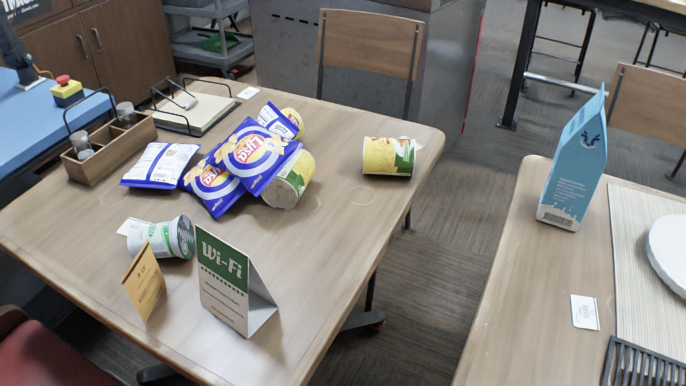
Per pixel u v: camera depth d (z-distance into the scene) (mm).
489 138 2384
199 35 3026
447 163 2199
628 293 643
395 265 1680
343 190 859
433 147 977
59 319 1237
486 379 548
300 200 836
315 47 1844
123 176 849
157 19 2508
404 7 1497
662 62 3444
